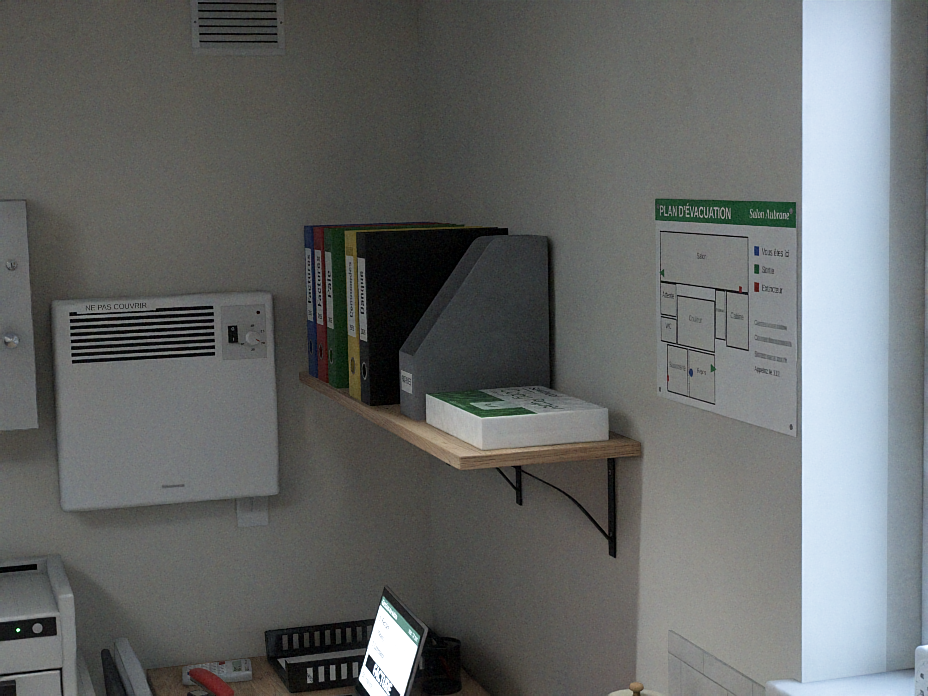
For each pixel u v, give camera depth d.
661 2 2.363
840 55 2.005
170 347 3.358
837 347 2.045
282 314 3.514
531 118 2.904
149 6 3.361
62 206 3.346
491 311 2.800
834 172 2.019
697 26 2.256
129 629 3.478
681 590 2.411
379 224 3.401
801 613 2.070
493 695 3.303
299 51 3.468
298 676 3.292
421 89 3.547
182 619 3.512
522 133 2.953
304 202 3.504
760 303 2.120
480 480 3.304
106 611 3.459
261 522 3.537
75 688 3.054
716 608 2.302
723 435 2.251
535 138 2.890
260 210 3.476
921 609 2.124
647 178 2.444
